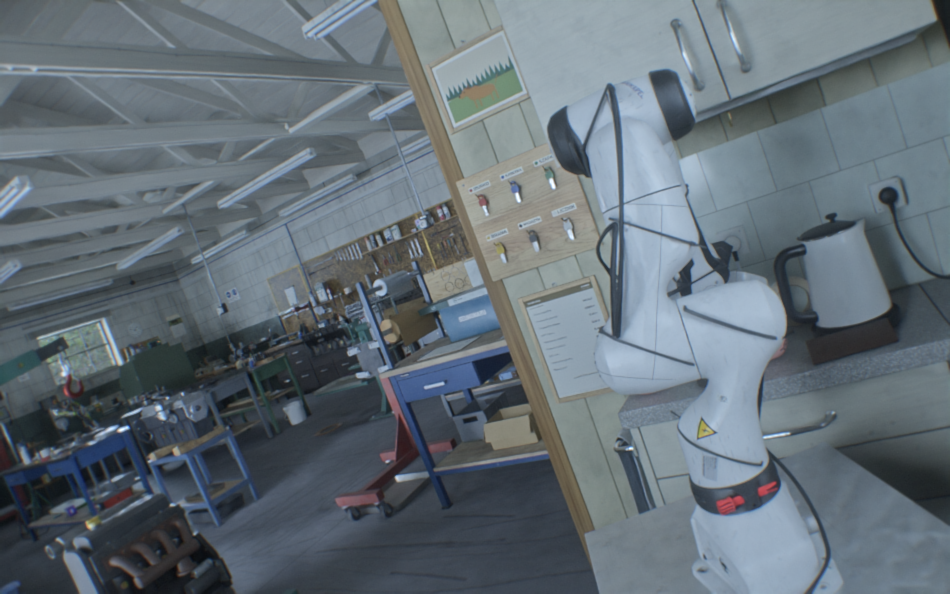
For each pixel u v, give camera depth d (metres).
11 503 8.153
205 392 6.761
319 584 3.049
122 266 7.940
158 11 5.402
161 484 4.844
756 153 1.425
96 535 2.300
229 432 4.929
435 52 1.717
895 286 1.357
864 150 1.320
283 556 3.579
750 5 1.092
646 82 0.849
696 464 0.814
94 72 3.272
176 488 6.463
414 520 3.466
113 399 9.506
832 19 1.039
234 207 10.394
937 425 1.066
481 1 1.623
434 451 4.134
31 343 8.983
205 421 4.757
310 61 4.839
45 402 8.672
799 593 0.719
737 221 1.482
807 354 1.197
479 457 3.358
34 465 5.692
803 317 1.227
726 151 1.453
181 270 11.487
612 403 1.745
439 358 3.199
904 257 1.334
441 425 5.259
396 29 1.750
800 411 1.174
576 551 2.530
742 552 0.750
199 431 4.686
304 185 9.568
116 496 5.737
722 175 1.471
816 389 1.113
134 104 6.736
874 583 0.693
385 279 3.530
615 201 0.793
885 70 1.264
